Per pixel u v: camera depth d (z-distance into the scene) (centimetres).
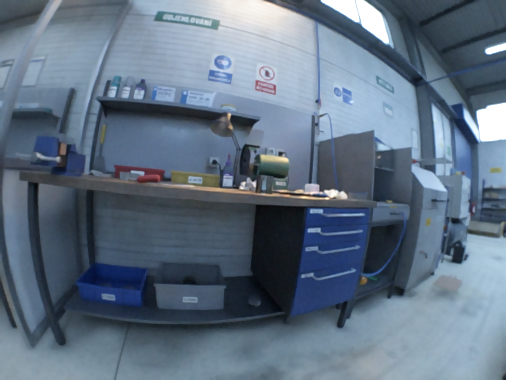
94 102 111.1
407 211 131.9
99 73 109.7
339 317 106.3
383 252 162.8
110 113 113.1
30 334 34.9
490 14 125.0
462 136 364.6
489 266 139.3
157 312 83.6
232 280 137.6
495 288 89.0
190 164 134.6
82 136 107.2
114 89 103.1
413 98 252.1
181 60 133.5
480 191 422.3
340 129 186.6
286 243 98.9
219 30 143.2
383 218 119.0
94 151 109.4
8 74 70.4
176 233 135.0
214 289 97.4
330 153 159.1
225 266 147.6
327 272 90.9
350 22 177.9
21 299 38.8
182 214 136.7
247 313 97.1
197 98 120.1
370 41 201.4
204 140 138.9
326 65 182.5
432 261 150.0
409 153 138.1
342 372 64.2
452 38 262.8
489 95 358.9
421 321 90.7
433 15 230.3
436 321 84.6
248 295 117.8
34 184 48.9
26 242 52.0
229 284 130.7
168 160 129.2
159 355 68.5
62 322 60.5
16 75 34.4
